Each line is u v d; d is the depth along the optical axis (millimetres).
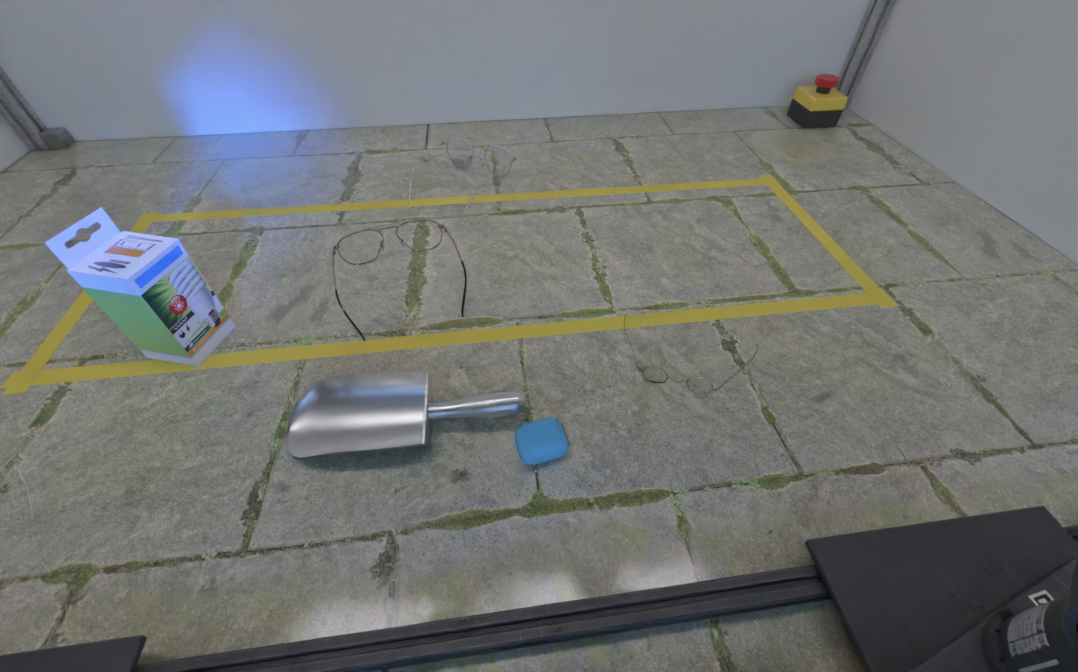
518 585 350
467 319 543
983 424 448
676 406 461
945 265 616
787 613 338
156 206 706
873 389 476
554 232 664
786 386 478
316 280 590
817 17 871
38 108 810
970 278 598
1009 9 667
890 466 417
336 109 874
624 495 398
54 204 709
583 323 539
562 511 388
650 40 861
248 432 439
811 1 851
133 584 349
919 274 603
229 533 375
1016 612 298
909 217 694
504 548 368
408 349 511
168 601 341
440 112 902
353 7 768
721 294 575
